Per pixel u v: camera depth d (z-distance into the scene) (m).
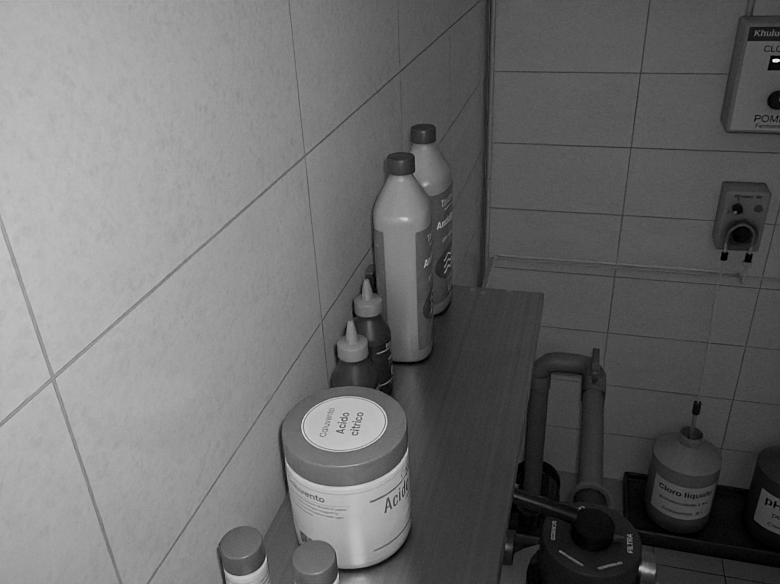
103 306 0.445
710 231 2.024
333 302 0.874
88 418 0.441
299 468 0.606
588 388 1.668
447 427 0.817
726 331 2.157
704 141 1.913
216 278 0.582
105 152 0.433
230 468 0.639
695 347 2.209
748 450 2.337
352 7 0.843
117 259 0.454
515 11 1.878
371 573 0.645
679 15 1.785
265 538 0.686
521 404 0.848
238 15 0.578
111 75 0.432
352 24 0.849
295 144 0.715
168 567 0.550
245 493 0.675
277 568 0.654
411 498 0.723
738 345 2.169
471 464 0.762
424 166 0.936
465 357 0.938
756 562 2.190
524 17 1.880
